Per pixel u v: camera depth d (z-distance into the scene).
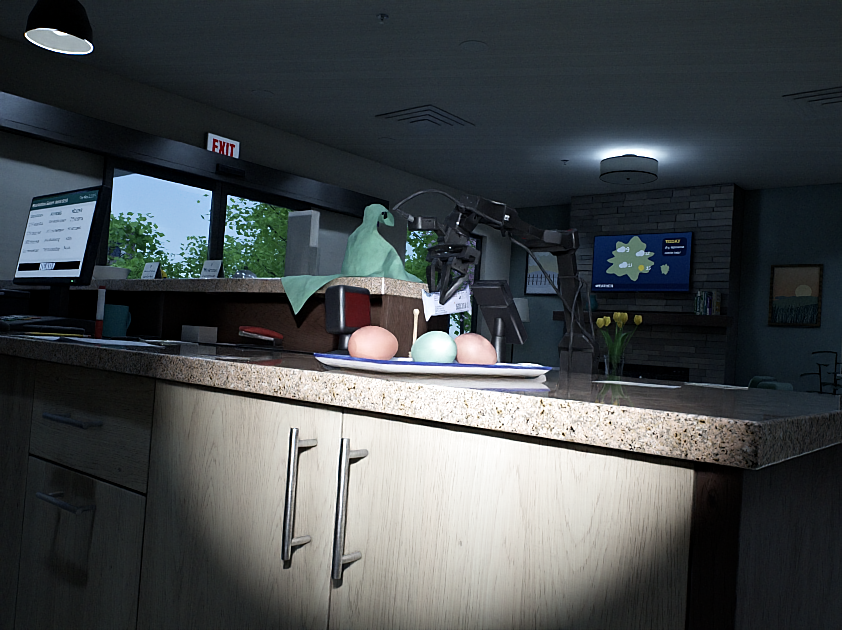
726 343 7.300
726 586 0.635
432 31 4.253
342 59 4.774
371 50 4.593
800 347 7.209
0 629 1.567
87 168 5.210
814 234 7.196
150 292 2.408
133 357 1.234
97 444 1.353
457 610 0.813
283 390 0.981
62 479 1.432
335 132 6.497
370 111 5.830
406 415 0.842
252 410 1.068
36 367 1.540
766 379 6.122
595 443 0.690
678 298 7.614
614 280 8.001
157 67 5.151
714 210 7.445
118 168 5.330
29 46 4.887
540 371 1.178
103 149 5.142
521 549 0.767
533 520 0.760
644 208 7.925
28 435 1.542
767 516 0.696
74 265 2.208
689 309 7.532
